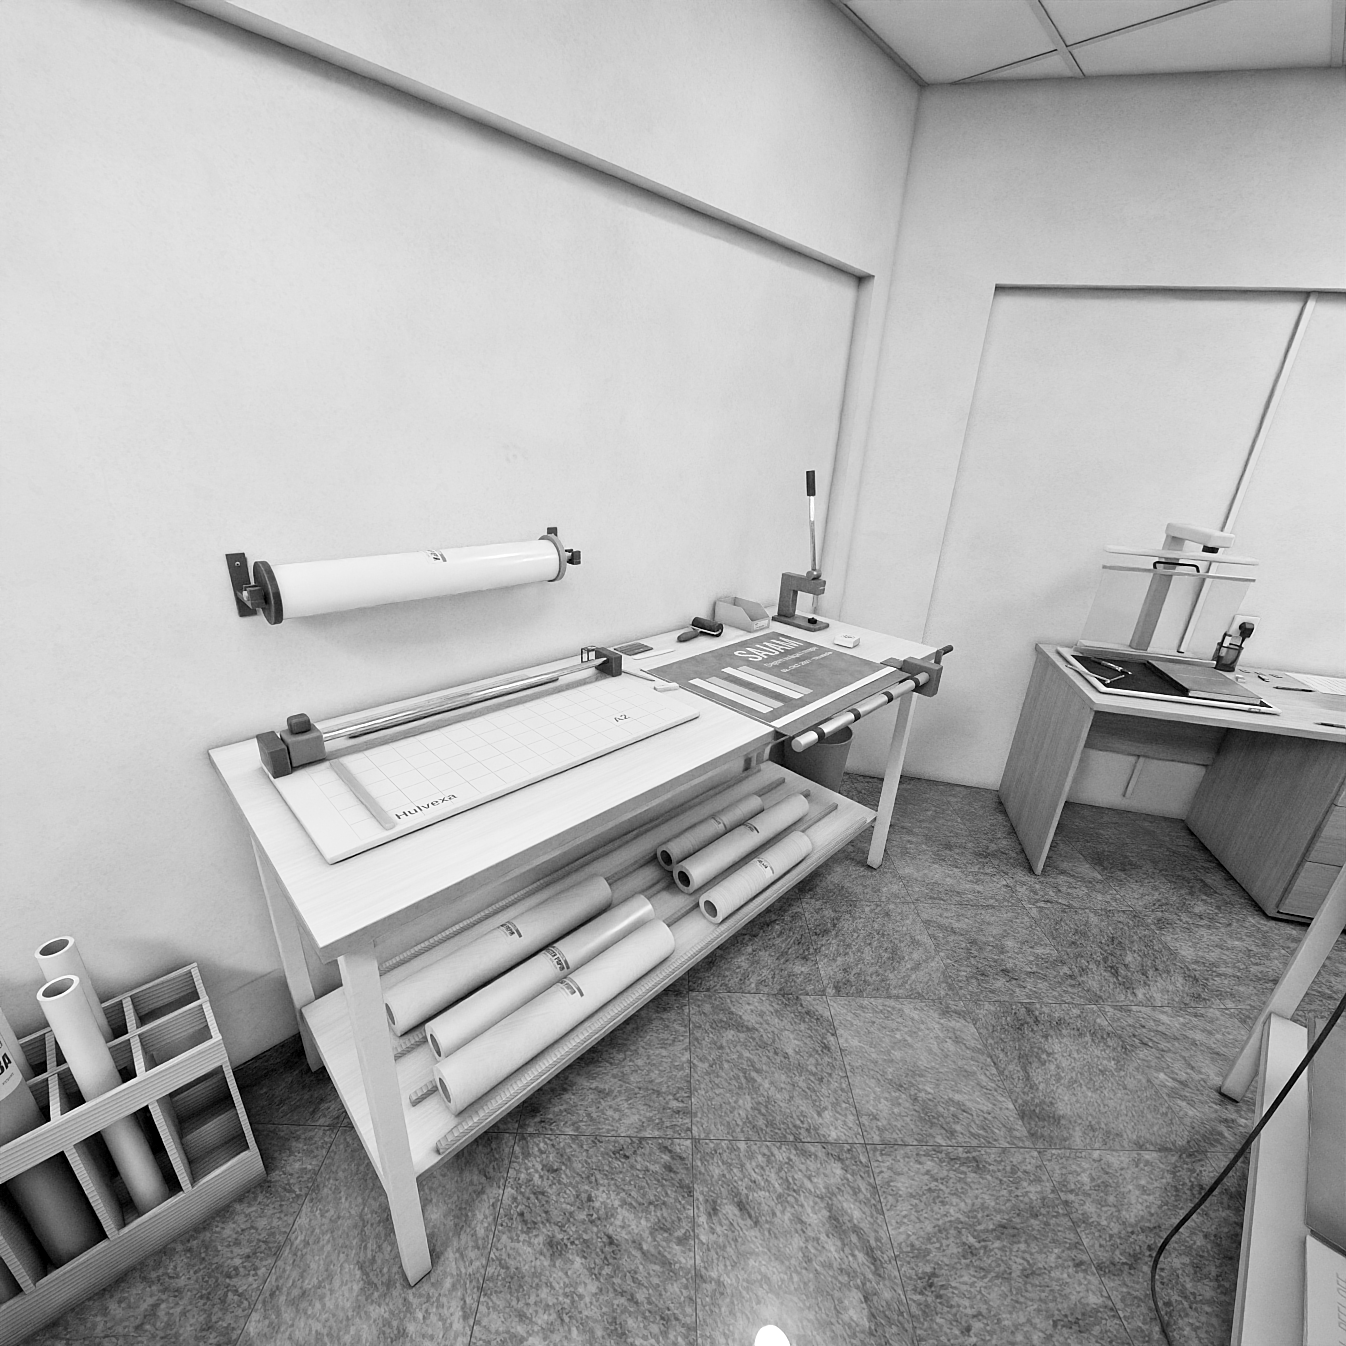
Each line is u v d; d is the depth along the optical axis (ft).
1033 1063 5.285
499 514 4.877
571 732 4.247
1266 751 7.474
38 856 3.474
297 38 3.142
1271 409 7.069
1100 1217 4.230
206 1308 3.563
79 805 3.539
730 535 6.962
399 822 3.208
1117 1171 4.510
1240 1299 3.128
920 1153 4.567
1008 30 5.722
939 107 6.715
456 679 5.040
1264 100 6.106
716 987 5.859
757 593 7.661
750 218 5.543
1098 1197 4.345
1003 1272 3.920
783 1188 4.309
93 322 3.018
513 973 4.660
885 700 5.187
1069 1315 3.734
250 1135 4.013
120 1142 3.563
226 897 4.266
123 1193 3.895
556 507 5.231
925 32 5.824
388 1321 3.559
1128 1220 4.220
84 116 2.801
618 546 5.844
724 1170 4.398
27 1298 3.335
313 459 3.863
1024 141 6.649
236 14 2.968
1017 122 6.608
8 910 3.448
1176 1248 4.078
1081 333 7.278
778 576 7.875
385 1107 3.124
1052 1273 3.926
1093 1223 4.194
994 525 8.220
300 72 3.279
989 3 5.385
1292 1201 3.496
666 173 4.806
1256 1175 3.628
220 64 3.059
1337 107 6.002
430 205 3.901
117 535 3.315
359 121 3.520
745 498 6.956
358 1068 4.223
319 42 3.169
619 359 5.238
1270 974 6.328
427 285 4.027
